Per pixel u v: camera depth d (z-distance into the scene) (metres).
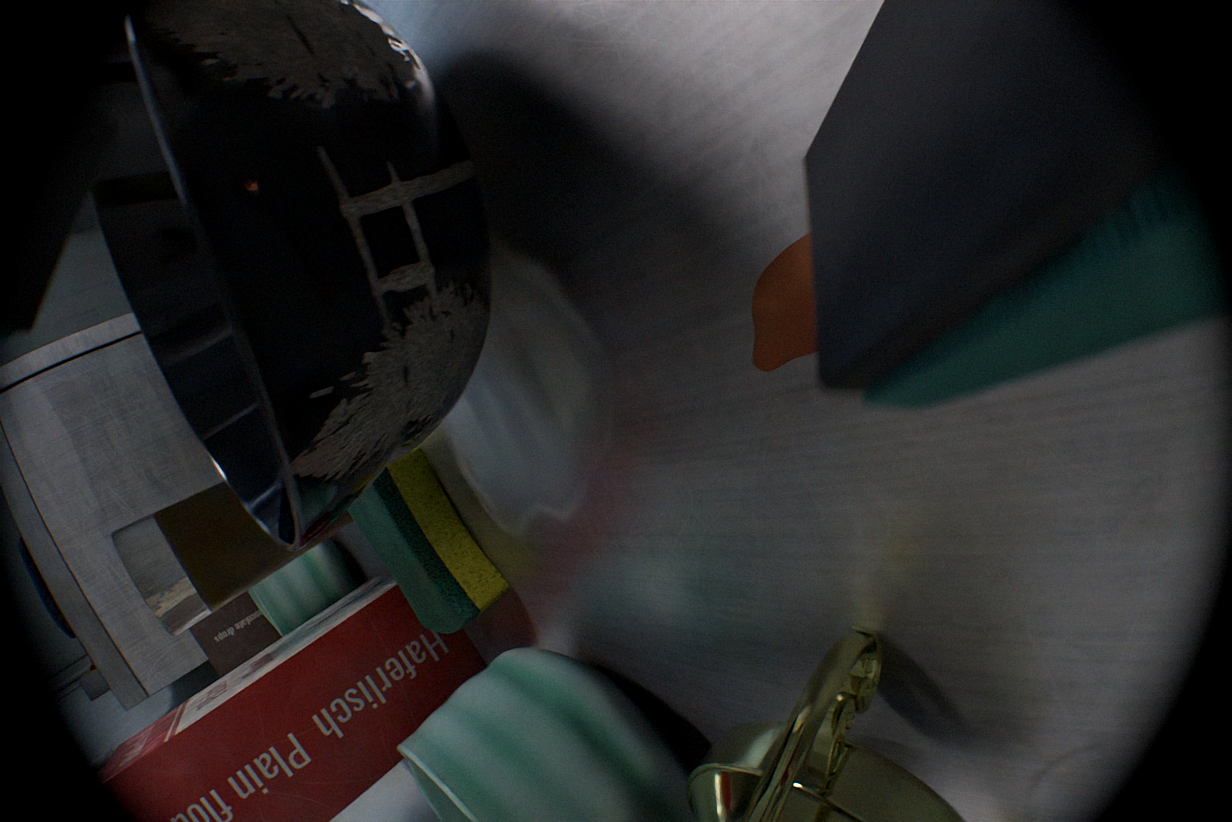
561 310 0.149
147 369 0.800
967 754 0.122
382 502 0.238
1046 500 0.088
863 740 0.144
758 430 0.123
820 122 0.087
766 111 0.092
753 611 0.150
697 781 0.136
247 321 0.074
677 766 0.183
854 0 0.075
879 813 0.101
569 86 0.116
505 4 0.116
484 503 0.233
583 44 0.109
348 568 0.441
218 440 0.172
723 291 0.113
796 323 0.100
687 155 0.105
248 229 0.072
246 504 0.157
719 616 0.161
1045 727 0.104
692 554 0.157
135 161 0.149
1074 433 0.081
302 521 0.103
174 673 0.758
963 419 0.093
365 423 0.103
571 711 0.182
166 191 0.160
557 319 0.151
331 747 0.270
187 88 0.065
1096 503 0.083
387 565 0.279
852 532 0.118
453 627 0.250
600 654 0.224
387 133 0.093
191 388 0.175
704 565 0.156
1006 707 0.109
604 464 0.166
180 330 0.175
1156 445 0.073
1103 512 0.082
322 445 0.094
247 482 0.164
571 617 0.226
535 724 0.177
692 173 0.106
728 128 0.098
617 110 0.111
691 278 0.117
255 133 0.073
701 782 0.134
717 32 0.091
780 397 0.115
